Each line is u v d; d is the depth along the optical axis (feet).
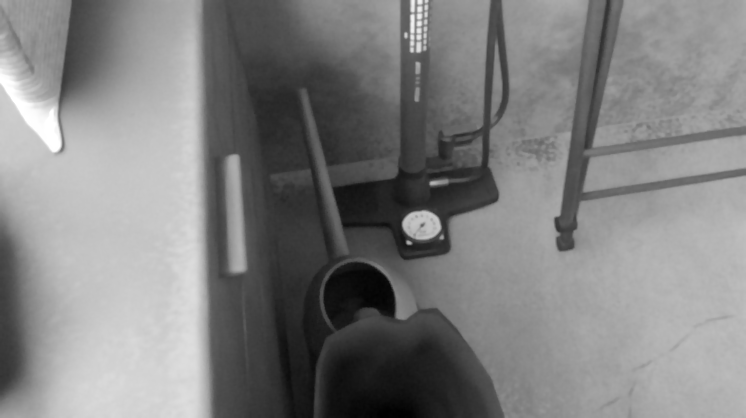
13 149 1.357
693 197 3.266
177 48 1.524
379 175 3.397
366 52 2.882
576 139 2.538
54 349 1.097
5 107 1.429
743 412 2.645
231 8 2.598
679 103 3.495
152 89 1.448
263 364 1.896
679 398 2.686
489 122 2.796
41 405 1.042
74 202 1.274
